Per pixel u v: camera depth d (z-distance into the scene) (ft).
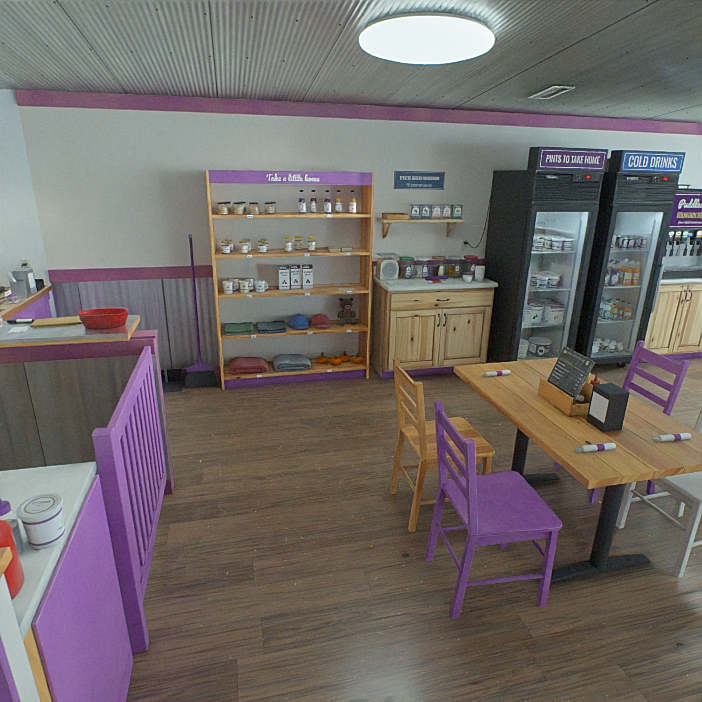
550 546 6.888
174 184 13.394
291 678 6.162
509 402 8.244
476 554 8.258
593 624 6.973
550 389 8.178
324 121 13.775
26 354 8.208
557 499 9.706
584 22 8.308
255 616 7.028
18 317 11.481
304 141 13.821
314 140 13.875
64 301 13.670
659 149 16.525
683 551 7.686
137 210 13.385
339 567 7.940
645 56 9.996
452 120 14.540
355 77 11.337
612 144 16.061
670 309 16.184
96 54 9.603
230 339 15.058
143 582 6.775
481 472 10.565
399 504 9.494
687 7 7.697
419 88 12.260
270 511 9.237
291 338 15.511
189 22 8.209
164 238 13.777
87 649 4.648
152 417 8.524
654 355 9.685
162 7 7.624
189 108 12.841
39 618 3.656
